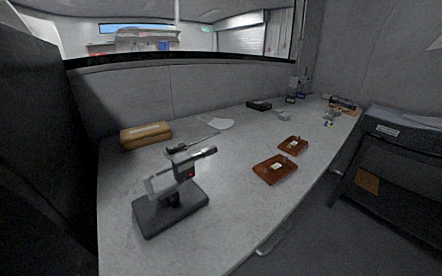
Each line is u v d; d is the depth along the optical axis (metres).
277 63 0.990
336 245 0.797
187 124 0.639
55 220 0.173
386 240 0.786
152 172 0.369
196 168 0.388
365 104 1.091
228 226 0.249
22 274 0.172
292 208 0.279
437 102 0.764
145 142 0.472
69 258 0.203
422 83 0.782
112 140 0.506
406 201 0.829
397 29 0.801
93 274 0.248
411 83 0.812
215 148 0.296
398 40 0.808
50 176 0.193
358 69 1.060
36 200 0.154
